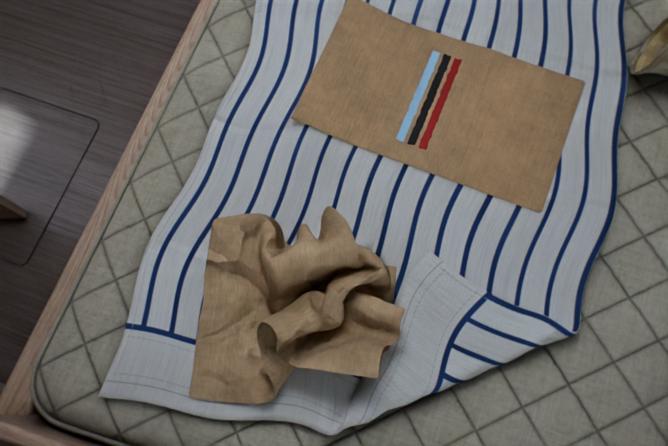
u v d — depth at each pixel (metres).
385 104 0.662
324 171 0.643
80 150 1.472
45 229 1.419
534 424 0.567
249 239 0.589
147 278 0.615
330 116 0.654
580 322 0.594
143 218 0.644
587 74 0.665
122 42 1.559
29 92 1.526
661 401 0.568
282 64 0.684
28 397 0.651
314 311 0.544
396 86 0.668
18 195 1.444
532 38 0.681
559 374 0.579
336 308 0.550
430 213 0.625
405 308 0.593
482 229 0.617
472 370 0.566
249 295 0.600
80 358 0.602
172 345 0.595
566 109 0.651
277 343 0.521
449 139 0.647
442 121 0.654
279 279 0.550
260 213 0.631
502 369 0.583
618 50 0.671
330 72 0.666
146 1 1.594
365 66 0.673
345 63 0.671
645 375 0.574
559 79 0.662
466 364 0.568
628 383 0.574
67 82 1.530
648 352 0.582
